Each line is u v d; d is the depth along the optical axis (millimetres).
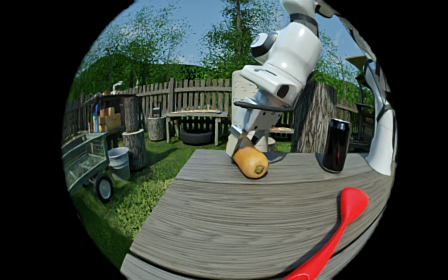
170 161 1769
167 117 2341
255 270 83
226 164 315
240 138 257
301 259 84
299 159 350
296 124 572
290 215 157
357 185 190
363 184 185
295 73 202
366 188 167
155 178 1320
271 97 238
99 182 645
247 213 167
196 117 3019
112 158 958
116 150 1185
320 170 281
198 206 177
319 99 448
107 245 278
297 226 135
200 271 80
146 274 54
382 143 202
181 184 225
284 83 186
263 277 76
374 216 77
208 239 123
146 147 2242
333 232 105
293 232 127
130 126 1311
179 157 1923
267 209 174
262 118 247
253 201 192
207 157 350
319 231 117
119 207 730
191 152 2142
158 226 128
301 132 534
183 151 2165
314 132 486
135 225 627
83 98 1377
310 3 150
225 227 143
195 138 2369
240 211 171
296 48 181
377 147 232
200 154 367
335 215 135
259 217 159
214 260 96
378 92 191
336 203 160
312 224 132
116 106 2140
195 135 2370
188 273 77
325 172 269
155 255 85
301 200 186
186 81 2823
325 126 471
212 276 76
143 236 105
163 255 89
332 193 189
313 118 477
